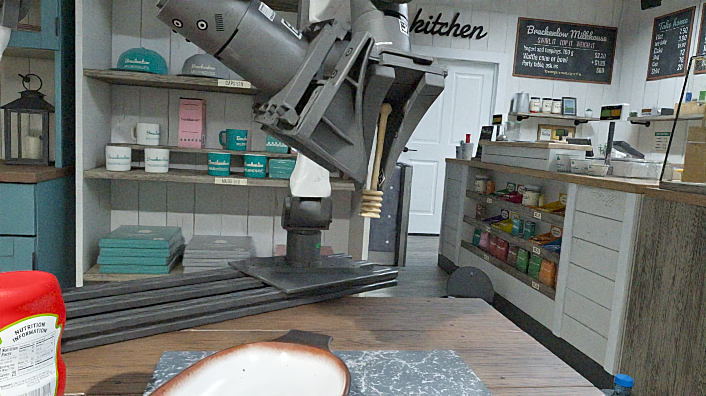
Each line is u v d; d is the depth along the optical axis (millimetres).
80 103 1699
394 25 476
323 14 691
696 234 1755
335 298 883
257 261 915
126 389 535
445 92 5528
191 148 1952
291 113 391
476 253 3583
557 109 5505
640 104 5314
